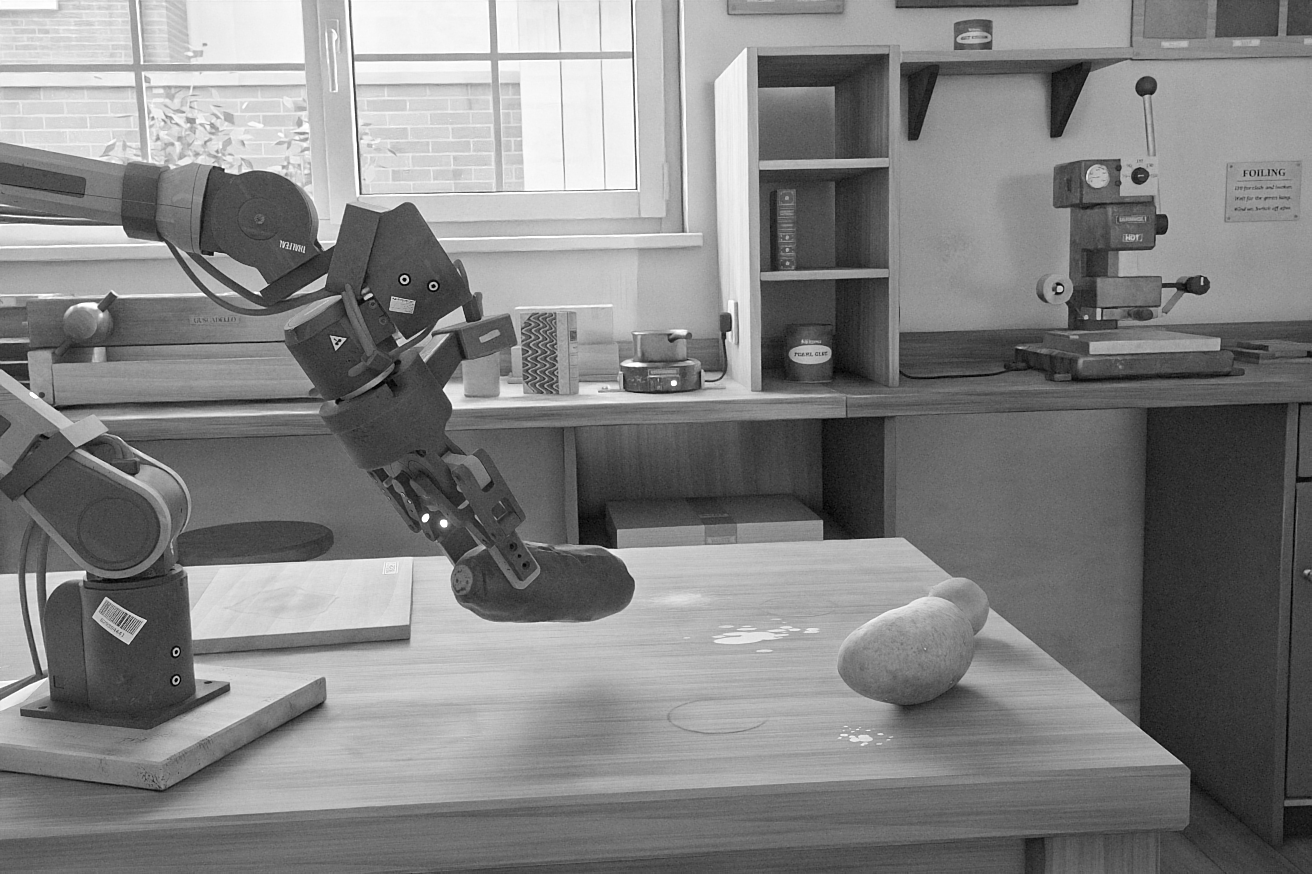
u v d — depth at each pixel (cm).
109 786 79.1
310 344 84.2
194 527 298.4
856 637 87.0
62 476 81.3
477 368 251.4
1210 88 303.1
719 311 295.6
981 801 77.6
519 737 85.2
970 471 310.8
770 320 302.3
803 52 243.8
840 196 290.3
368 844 75.0
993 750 81.2
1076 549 315.4
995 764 79.1
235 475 297.6
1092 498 314.0
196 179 82.3
